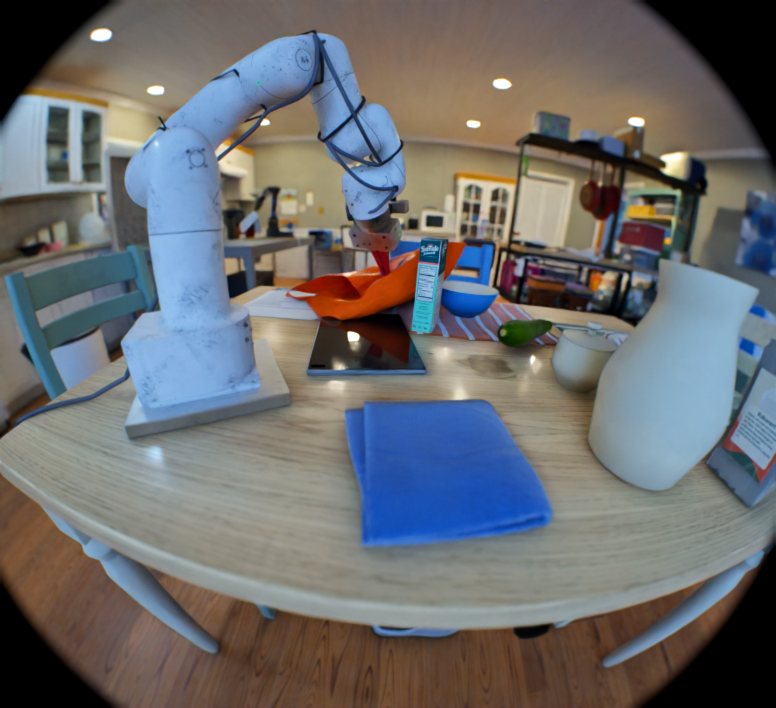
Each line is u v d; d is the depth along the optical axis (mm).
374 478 204
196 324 280
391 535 171
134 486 194
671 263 176
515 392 369
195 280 267
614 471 227
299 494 213
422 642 600
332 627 631
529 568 160
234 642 553
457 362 446
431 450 236
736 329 146
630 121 1995
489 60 1705
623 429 212
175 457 232
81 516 156
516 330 464
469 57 1714
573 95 1917
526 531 186
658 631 348
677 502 188
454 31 1405
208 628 571
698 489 196
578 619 603
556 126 1870
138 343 249
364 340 481
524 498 188
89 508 164
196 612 603
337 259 4905
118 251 1811
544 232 4483
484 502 189
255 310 642
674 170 1809
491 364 444
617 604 140
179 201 230
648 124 1901
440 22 1324
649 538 164
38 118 994
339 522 193
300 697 454
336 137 395
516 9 1046
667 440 178
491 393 365
